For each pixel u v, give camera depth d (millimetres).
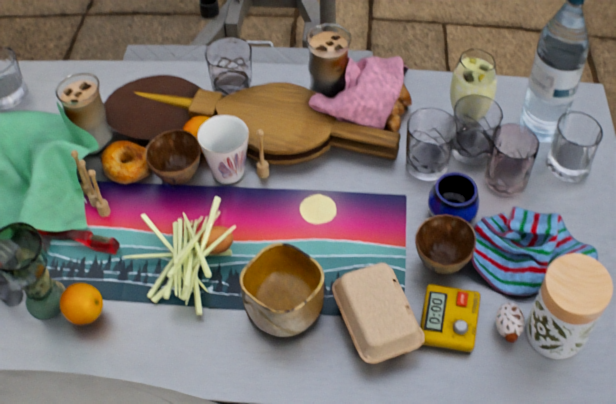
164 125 1416
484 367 1140
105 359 1162
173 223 1301
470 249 1215
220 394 1127
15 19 3245
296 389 1129
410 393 1120
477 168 1370
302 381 1137
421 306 1208
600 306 1037
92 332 1191
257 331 1189
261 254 1169
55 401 703
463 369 1140
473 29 3108
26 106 1494
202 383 1138
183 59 1986
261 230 1300
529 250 1210
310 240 1284
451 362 1148
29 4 3305
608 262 1244
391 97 1389
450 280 1234
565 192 1334
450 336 1147
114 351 1171
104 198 1348
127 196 1349
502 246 1243
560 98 1308
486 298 1212
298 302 1199
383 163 1381
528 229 1220
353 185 1353
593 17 3167
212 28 2422
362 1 3225
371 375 1140
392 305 1129
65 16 3241
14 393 711
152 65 1550
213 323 1198
